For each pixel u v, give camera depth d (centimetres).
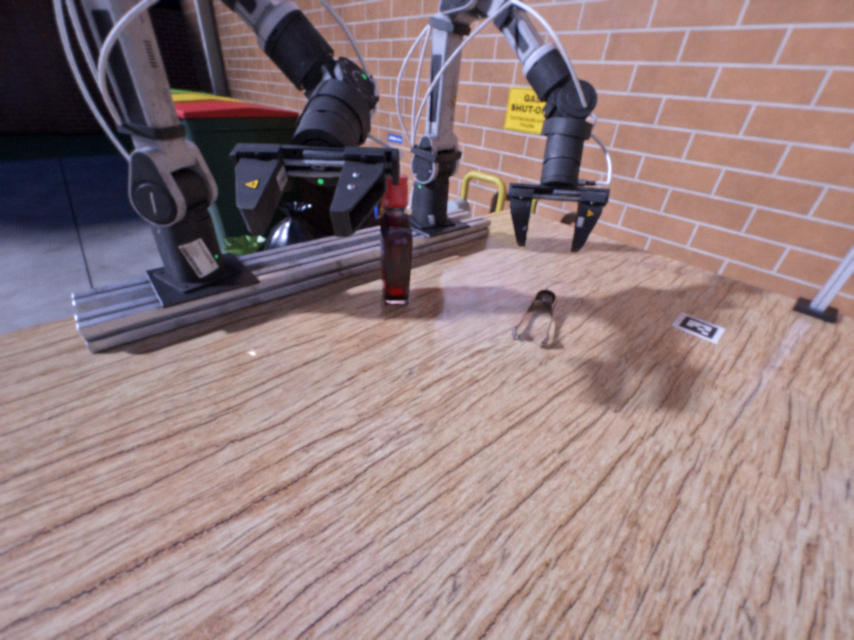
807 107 92.7
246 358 46.8
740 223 110.5
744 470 37.0
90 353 45.7
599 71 125.2
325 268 63.3
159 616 24.2
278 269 60.1
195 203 48.4
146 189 43.8
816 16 86.7
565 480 34.9
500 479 34.5
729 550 30.2
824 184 94.9
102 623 23.7
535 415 41.6
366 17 199.4
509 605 26.1
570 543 30.0
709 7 100.0
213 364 45.5
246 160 31.3
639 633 25.1
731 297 70.4
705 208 115.7
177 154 45.5
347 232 28.8
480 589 26.8
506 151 162.4
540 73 54.9
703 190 114.6
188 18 404.2
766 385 48.6
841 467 37.9
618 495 33.8
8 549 26.9
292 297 60.3
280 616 24.7
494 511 31.9
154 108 41.5
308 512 30.8
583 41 125.7
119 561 26.8
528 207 56.6
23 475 31.8
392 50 193.1
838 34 85.2
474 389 44.6
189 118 191.1
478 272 72.8
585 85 53.7
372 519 30.7
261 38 36.7
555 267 77.2
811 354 55.5
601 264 80.2
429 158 71.0
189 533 28.8
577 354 51.9
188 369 44.5
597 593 27.0
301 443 36.6
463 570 27.8
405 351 50.1
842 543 31.1
